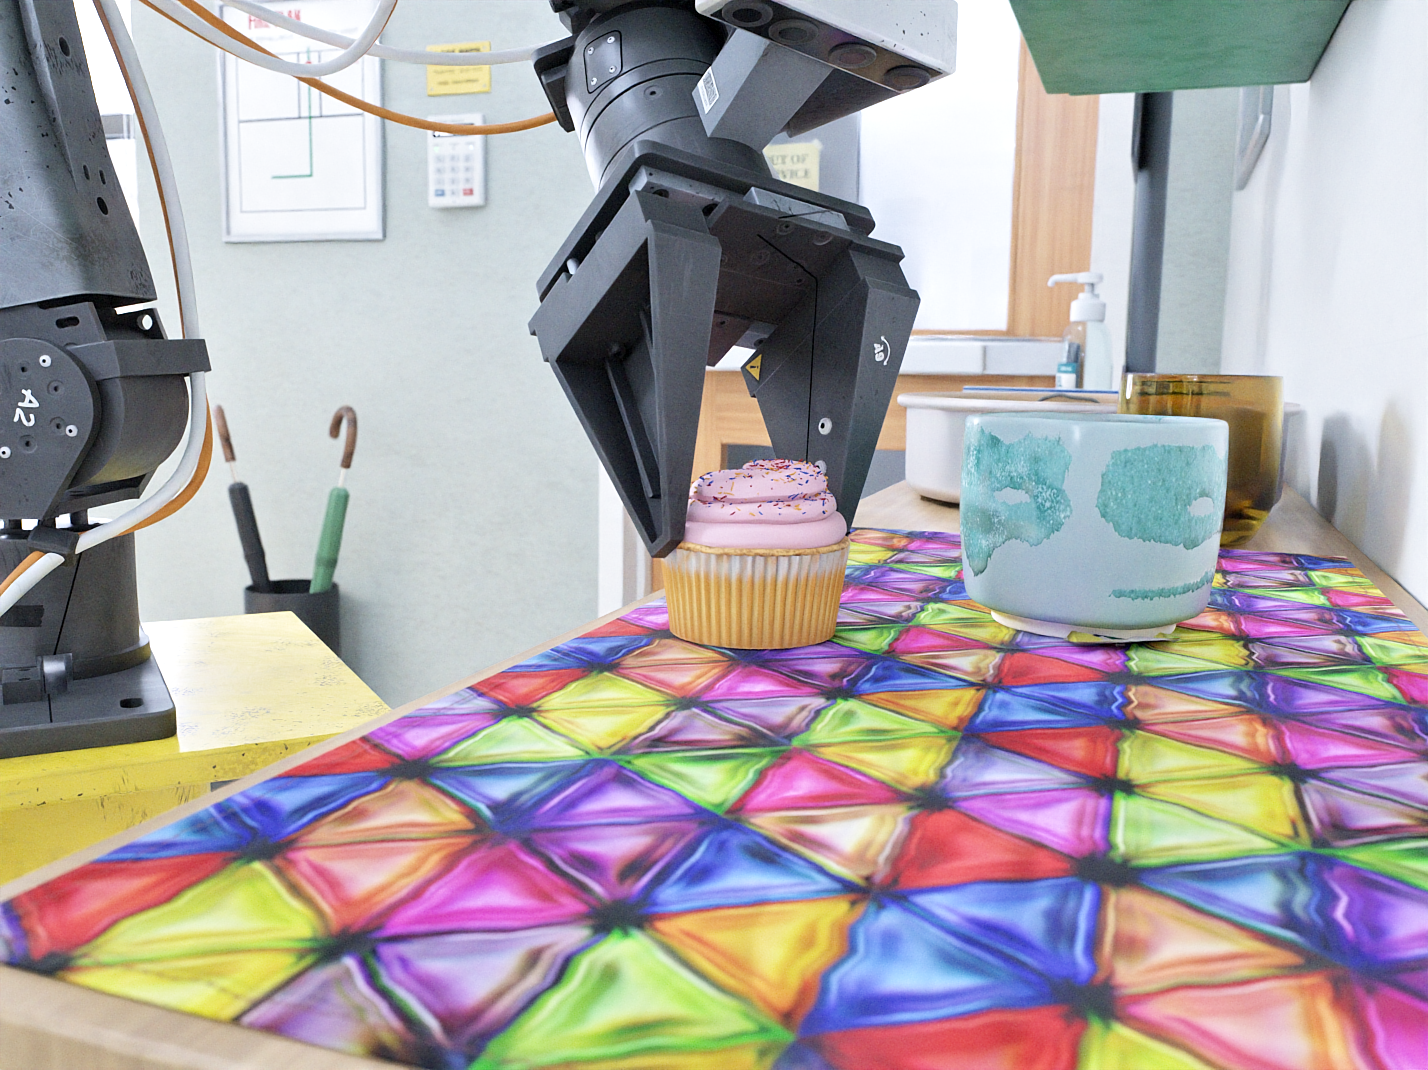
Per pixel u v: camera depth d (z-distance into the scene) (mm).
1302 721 312
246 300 2836
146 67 2854
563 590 2645
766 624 376
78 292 453
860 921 196
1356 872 219
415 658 2794
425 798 248
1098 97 2276
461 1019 166
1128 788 260
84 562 478
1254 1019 169
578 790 253
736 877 212
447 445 2700
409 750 278
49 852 459
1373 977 181
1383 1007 172
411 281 2682
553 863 217
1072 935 193
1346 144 774
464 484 2697
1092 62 953
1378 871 219
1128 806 249
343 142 2692
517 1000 171
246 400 2869
